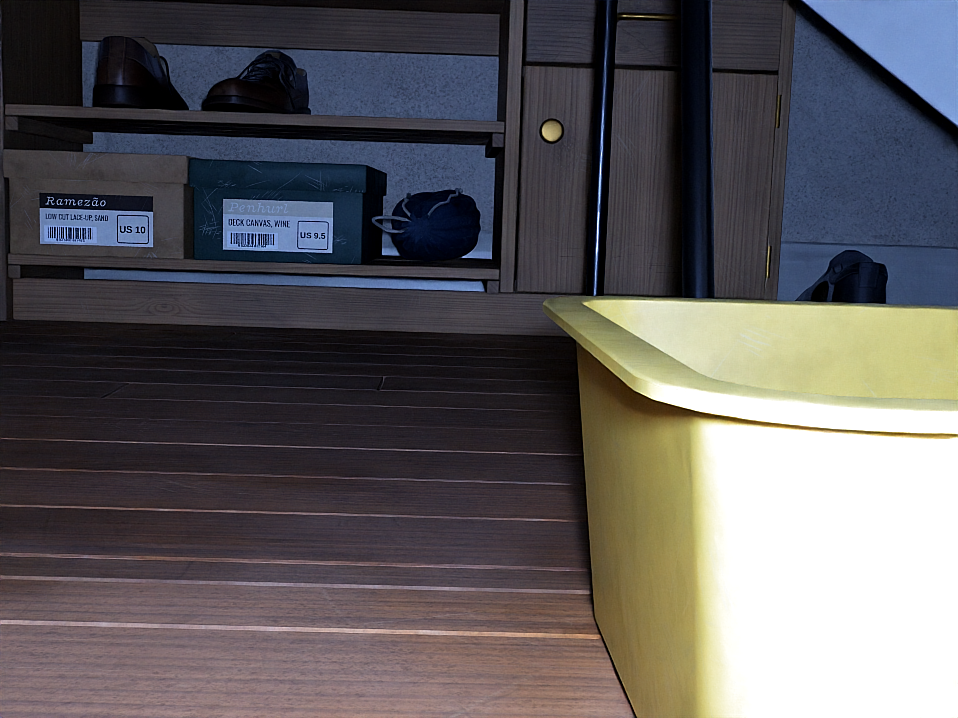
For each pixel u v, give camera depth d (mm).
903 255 1818
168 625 438
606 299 462
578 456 765
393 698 379
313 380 1056
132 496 624
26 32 1498
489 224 1813
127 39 1436
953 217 1826
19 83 1480
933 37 876
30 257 1455
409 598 476
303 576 500
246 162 1421
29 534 547
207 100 1450
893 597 231
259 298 1483
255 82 1503
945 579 230
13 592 467
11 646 411
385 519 595
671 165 1436
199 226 1436
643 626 331
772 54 1421
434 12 1712
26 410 863
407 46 1718
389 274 1466
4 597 461
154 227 1433
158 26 1707
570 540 568
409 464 724
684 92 606
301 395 970
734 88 1426
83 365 1102
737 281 1456
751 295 1459
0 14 1414
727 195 1442
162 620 442
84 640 419
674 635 286
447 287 1802
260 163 1422
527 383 1080
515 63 1432
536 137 1429
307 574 503
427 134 1532
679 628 279
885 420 210
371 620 449
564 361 1250
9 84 1447
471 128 1445
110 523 571
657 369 254
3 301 1457
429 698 380
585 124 1428
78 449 735
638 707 351
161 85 1530
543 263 1449
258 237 1437
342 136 1640
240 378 1053
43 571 495
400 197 1805
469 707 374
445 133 1500
